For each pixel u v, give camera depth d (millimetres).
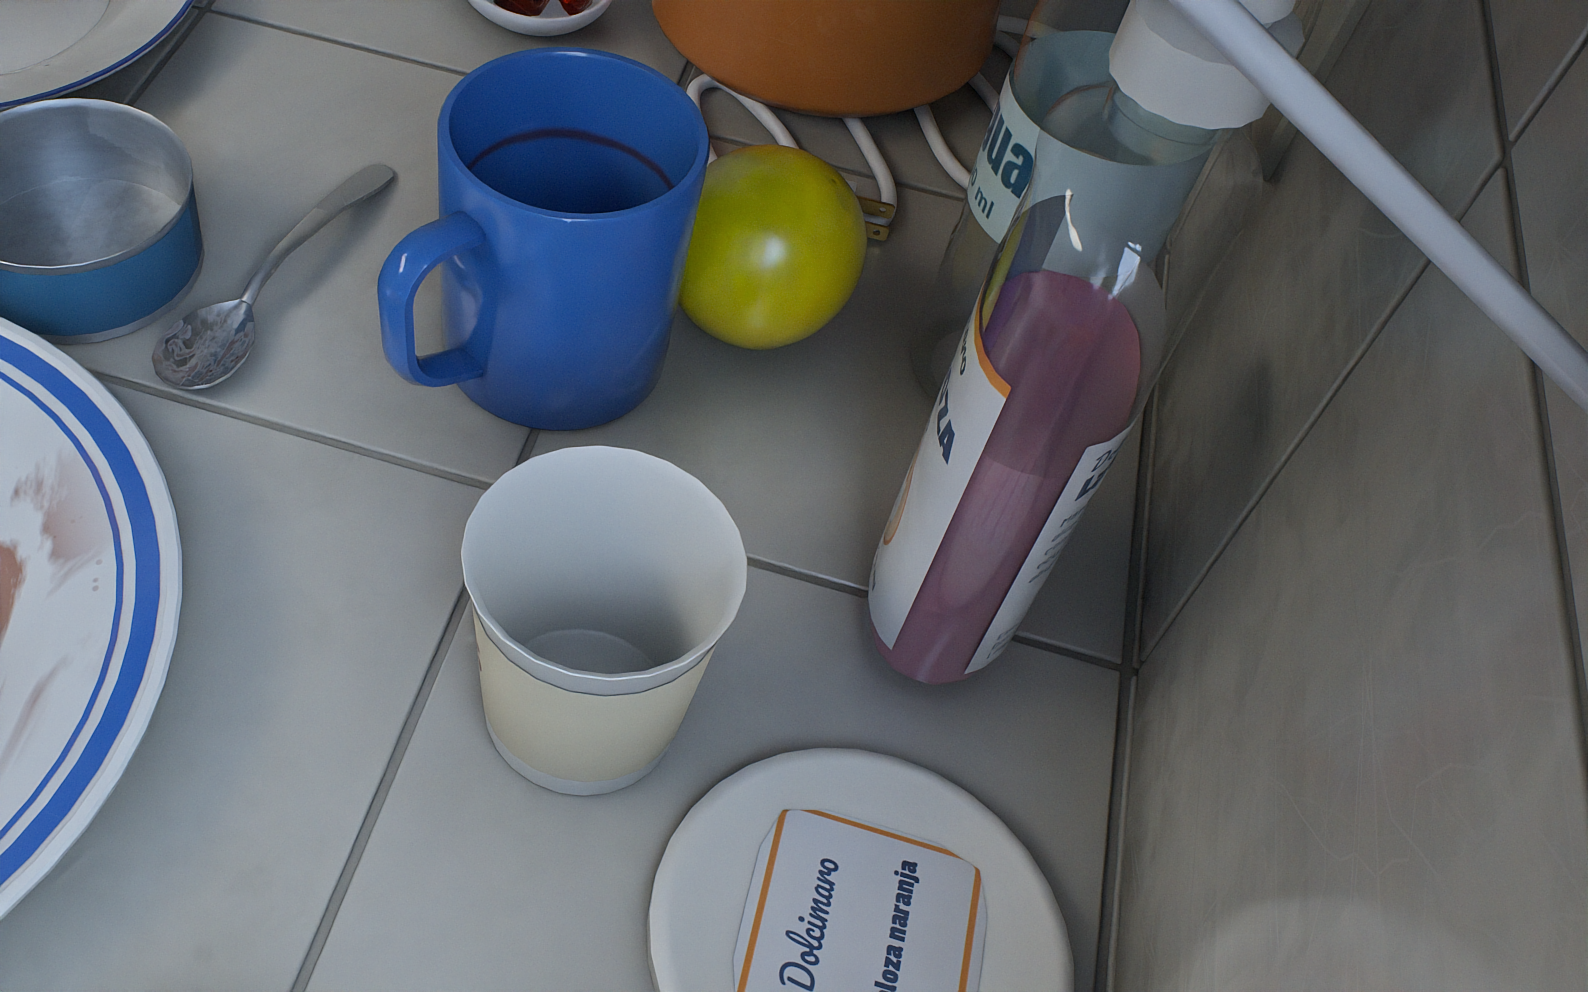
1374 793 280
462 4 646
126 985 381
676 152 476
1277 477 383
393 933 395
